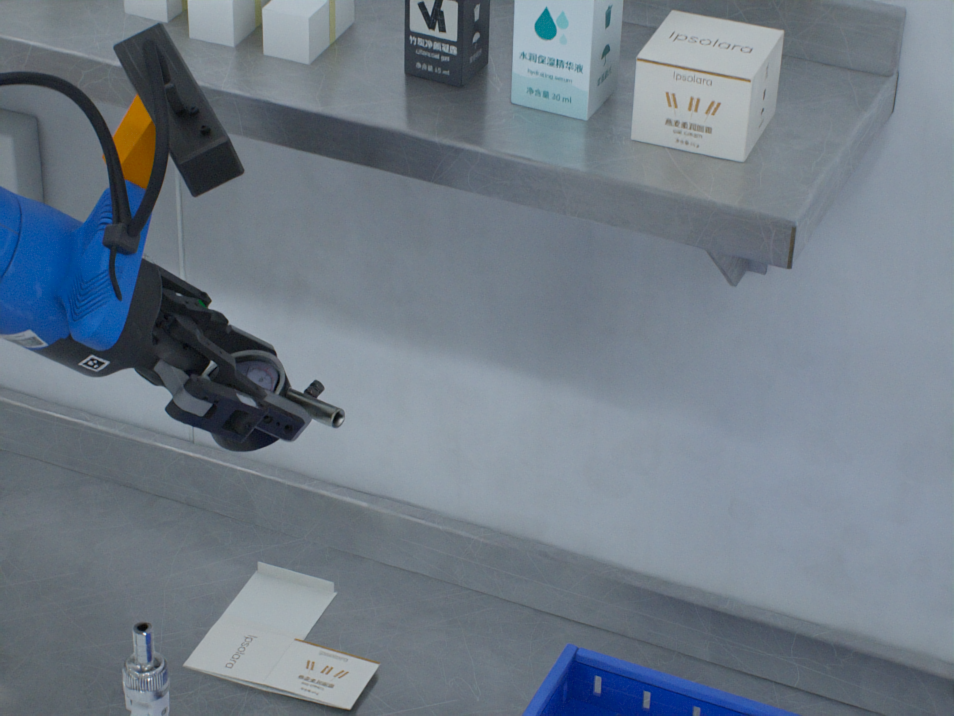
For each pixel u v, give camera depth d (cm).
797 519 162.4
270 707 163.8
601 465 167.1
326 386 173.9
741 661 167.5
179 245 172.6
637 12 145.9
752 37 133.5
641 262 157.0
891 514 159.0
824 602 165.1
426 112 136.3
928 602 161.5
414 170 135.5
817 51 142.3
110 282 123.5
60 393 185.5
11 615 171.2
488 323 164.8
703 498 164.8
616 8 135.5
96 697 164.2
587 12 132.3
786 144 134.1
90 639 169.2
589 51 133.5
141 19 145.2
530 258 160.5
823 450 158.7
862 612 164.2
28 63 143.2
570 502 169.9
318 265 168.4
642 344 160.3
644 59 131.1
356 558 177.5
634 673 160.6
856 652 162.9
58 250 125.9
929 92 142.4
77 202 174.7
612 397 163.6
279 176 165.7
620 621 170.3
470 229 161.3
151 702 142.8
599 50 134.6
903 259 148.9
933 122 143.3
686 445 163.1
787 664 166.0
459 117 135.9
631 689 161.5
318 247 167.5
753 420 159.8
